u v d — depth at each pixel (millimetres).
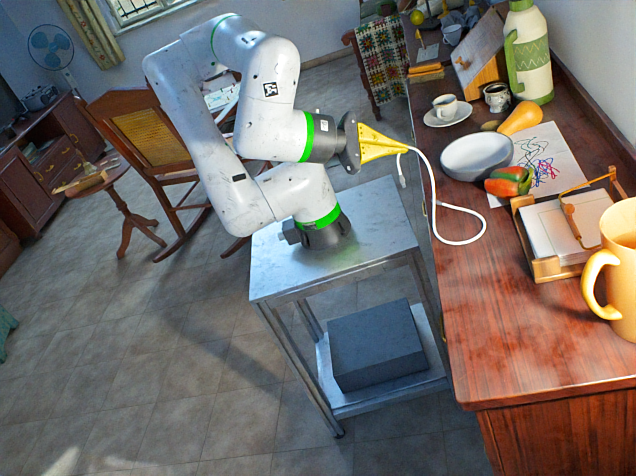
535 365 786
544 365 781
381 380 1720
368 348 1731
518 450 878
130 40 4973
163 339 2568
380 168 3091
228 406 2084
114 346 2667
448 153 1285
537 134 1257
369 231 1441
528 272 933
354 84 4269
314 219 1403
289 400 1999
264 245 1574
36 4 4817
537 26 1238
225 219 1348
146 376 2400
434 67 1683
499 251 1000
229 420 2027
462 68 1564
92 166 3176
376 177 3029
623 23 964
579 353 775
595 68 1193
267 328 1458
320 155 1026
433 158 1341
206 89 4105
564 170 1116
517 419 822
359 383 1722
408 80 1781
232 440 1948
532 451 877
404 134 3309
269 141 967
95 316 2952
